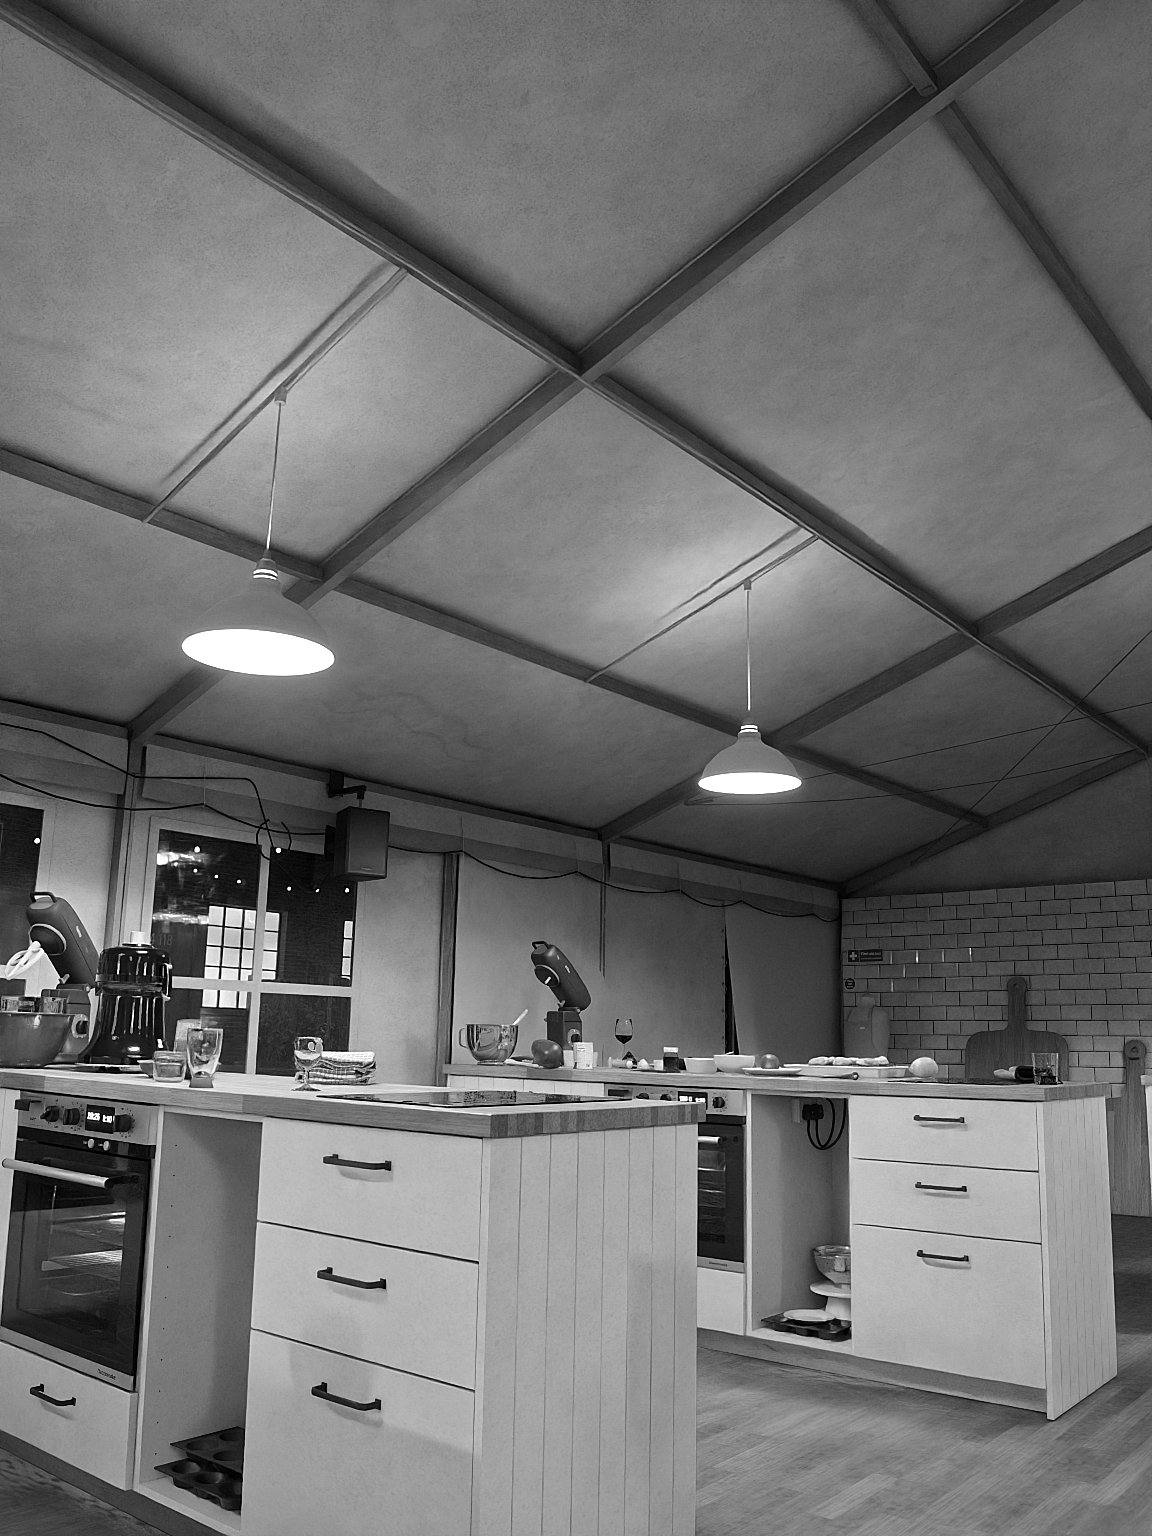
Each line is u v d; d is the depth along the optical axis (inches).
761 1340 157.99
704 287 132.57
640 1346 88.70
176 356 127.25
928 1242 144.09
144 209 110.96
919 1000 341.85
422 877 238.12
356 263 122.87
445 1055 233.77
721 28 108.38
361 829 209.58
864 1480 113.51
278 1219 91.32
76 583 157.04
